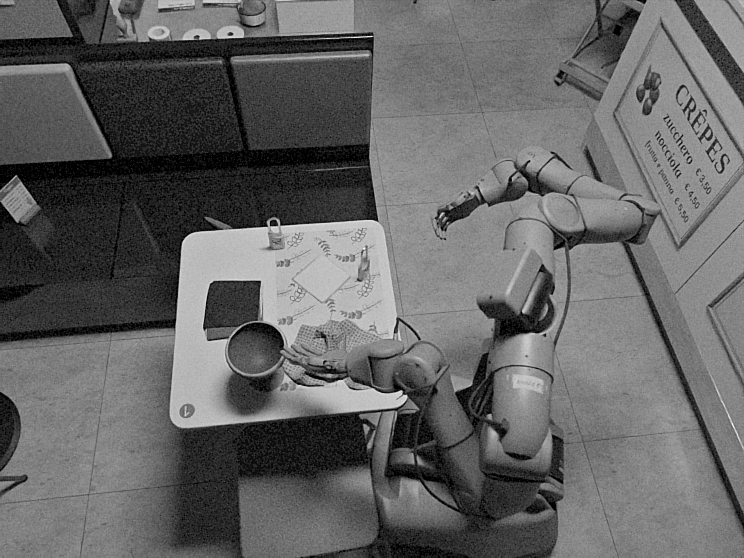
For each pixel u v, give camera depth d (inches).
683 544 78.16
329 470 64.54
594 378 90.64
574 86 127.53
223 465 81.75
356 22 79.23
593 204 45.78
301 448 65.73
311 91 76.77
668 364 92.34
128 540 76.23
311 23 76.73
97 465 81.19
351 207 85.64
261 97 76.69
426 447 62.71
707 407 82.40
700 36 77.63
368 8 140.42
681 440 85.80
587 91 126.79
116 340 91.52
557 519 71.58
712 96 76.17
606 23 140.28
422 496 66.09
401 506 65.44
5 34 68.30
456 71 128.96
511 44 134.74
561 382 90.11
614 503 80.71
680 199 84.63
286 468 64.50
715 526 79.52
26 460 81.25
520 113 122.35
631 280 100.69
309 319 61.39
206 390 56.90
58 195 85.06
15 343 90.65
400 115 120.86
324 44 72.80
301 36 72.18
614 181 103.04
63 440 82.89
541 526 66.32
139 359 89.88
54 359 89.43
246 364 54.19
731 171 73.84
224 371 58.02
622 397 89.11
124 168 86.95
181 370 57.93
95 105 74.82
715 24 74.85
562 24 139.50
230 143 82.96
